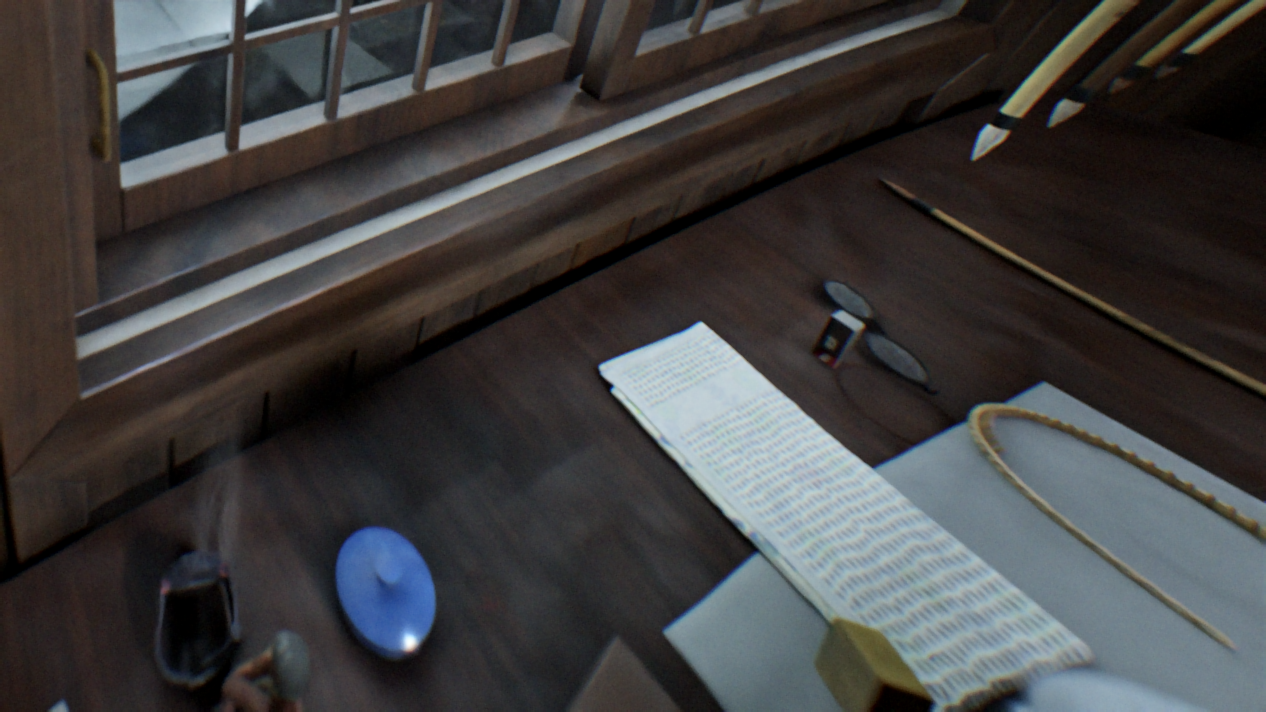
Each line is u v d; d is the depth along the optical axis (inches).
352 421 32.40
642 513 30.18
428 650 26.26
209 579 26.11
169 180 29.73
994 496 32.92
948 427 34.83
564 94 39.17
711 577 28.89
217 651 25.12
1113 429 36.16
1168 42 43.53
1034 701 17.21
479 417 32.83
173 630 26.25
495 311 39.35
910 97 50.49
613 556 28.92
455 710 25.29
